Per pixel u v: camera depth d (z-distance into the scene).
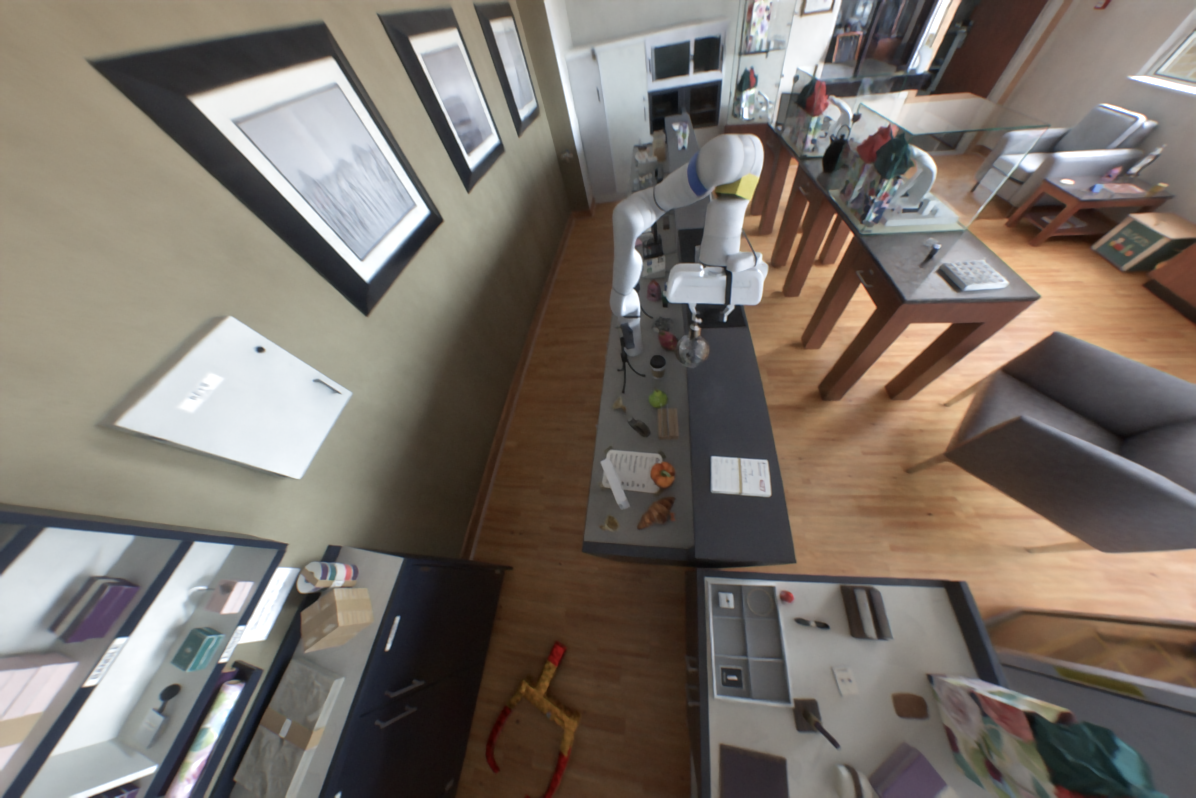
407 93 1.299
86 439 0.520
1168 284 1.808
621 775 1.159
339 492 1.048
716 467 0.773
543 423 2.254
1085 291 2.038
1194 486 0.827
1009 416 1.240
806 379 2.070
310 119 0.893
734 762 0.584
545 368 2.556
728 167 0.425
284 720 0.730
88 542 0.513
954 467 1.575
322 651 0.848
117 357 0.560
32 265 0.459
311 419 0.884
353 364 1.113
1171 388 0.970
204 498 0.693
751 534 0.693
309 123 0.891
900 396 1.801
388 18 1.155
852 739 0.574
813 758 0.570
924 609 0.669
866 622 0.640
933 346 1.511
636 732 1.232
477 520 1.879
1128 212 2.189
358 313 1.129
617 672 1.369
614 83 3.012
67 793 0.397
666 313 1.461
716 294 0.596
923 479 1.577
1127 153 2.049
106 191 0.535
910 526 1.468
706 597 0.780
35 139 0.452
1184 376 1.563
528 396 2.421
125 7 0.531
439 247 1.569
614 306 1.094
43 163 0.462
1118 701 0.648
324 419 0.923
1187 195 1.865
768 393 2.064
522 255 2.555
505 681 1.416
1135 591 1.128
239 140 0.725
